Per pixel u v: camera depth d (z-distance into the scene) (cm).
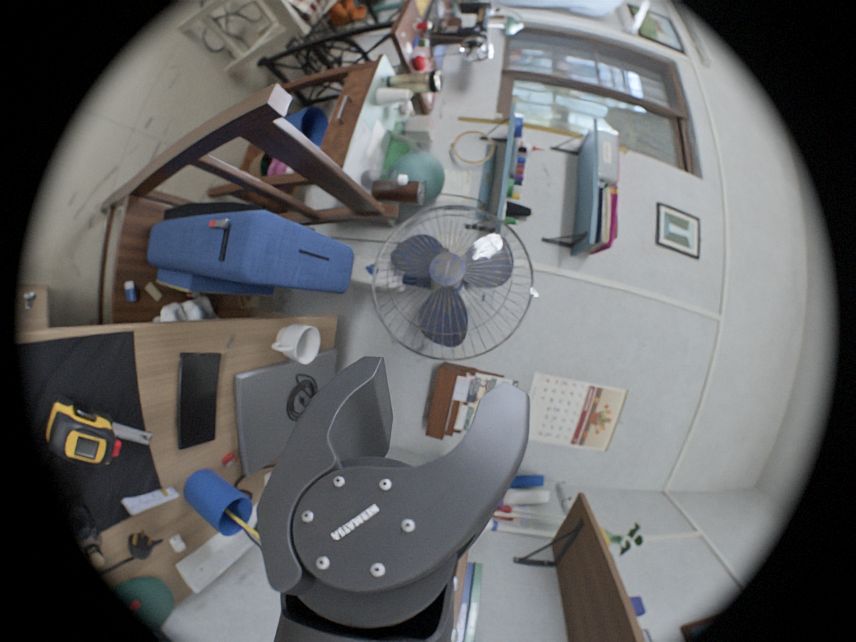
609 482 85.9
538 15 75.6
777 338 58.7
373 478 7.8
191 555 24.1
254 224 26.5
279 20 40.8
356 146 60.3
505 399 11.7
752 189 57.5
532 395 92.0
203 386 30.5
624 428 84.2
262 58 63.8
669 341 78.1
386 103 61.2
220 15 37.3
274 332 46.3
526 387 93.3
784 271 54.8
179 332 26.4
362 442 13.1
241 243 26.2
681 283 75.3
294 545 5.7
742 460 65.0
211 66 49.4
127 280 31.7
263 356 44.3
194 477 27.9
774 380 59.5
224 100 63.3
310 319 57.3
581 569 38.0
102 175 33.2
